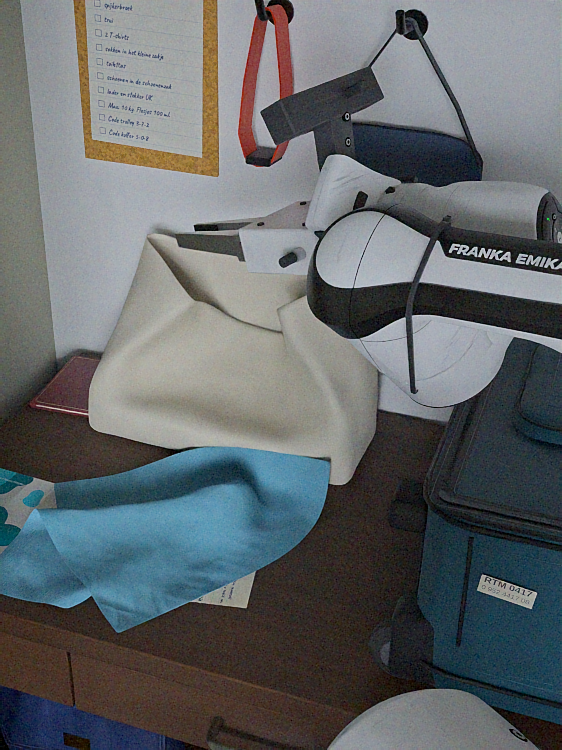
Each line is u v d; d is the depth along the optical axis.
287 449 1.189
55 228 1.403
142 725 1.057
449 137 1.121
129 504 1.135
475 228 0.782
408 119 1.172
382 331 0.723
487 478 0.870
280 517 1.160
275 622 1.022
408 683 0.958
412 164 1.143
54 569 1.078
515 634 0.867
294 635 1.007
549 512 0.834
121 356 1.253
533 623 0.855
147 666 0.989
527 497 0.849
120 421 1.257
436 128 1.166
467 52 1.116
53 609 1.031
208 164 1.275
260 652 0.987
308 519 1.155
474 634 0.882
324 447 1.182
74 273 1.428
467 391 0.790
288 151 1.238
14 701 1.243
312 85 1.190
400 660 0.933
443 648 0.906
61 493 1.188
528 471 0.880
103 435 1.293
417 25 1.091
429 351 0.747
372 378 1.231
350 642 1.001
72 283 1.437
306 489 1.182
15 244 1.352
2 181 1.297
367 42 1.146
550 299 0.642
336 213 0.825
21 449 1.264
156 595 1.047
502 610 0.861
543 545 0.811
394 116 1.176
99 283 1.422
